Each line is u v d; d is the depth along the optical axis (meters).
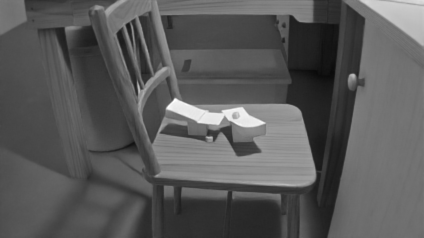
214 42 3.241
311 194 1.407
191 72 2.606
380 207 0.566
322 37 2.353
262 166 0.840
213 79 2.477
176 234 1.247
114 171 1.586
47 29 1.218
